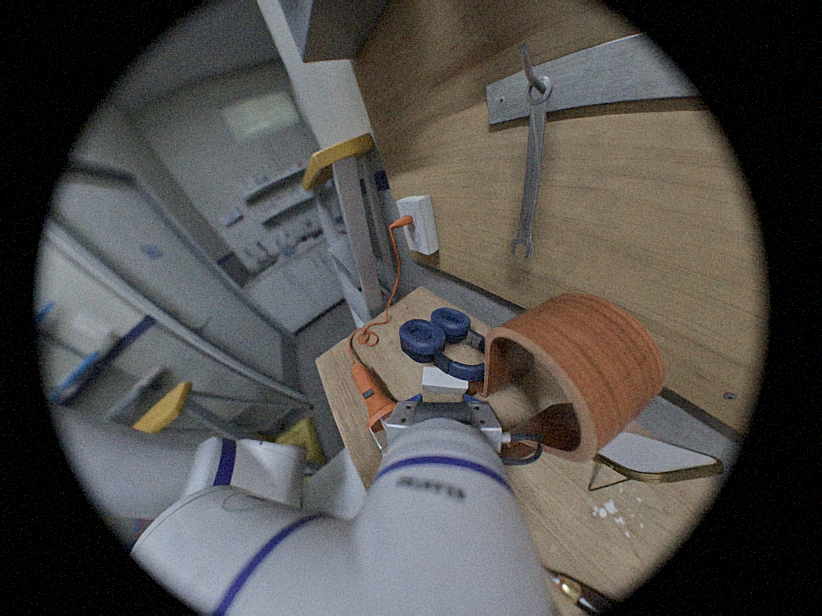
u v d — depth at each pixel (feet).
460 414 0.484
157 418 1.017
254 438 1.812
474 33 0.238
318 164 0.859
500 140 0.435
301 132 4.336
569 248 0.476
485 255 0.847
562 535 0.346
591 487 0.420
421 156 0.740
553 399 0.755
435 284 1.591
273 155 4.270
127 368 1.255
